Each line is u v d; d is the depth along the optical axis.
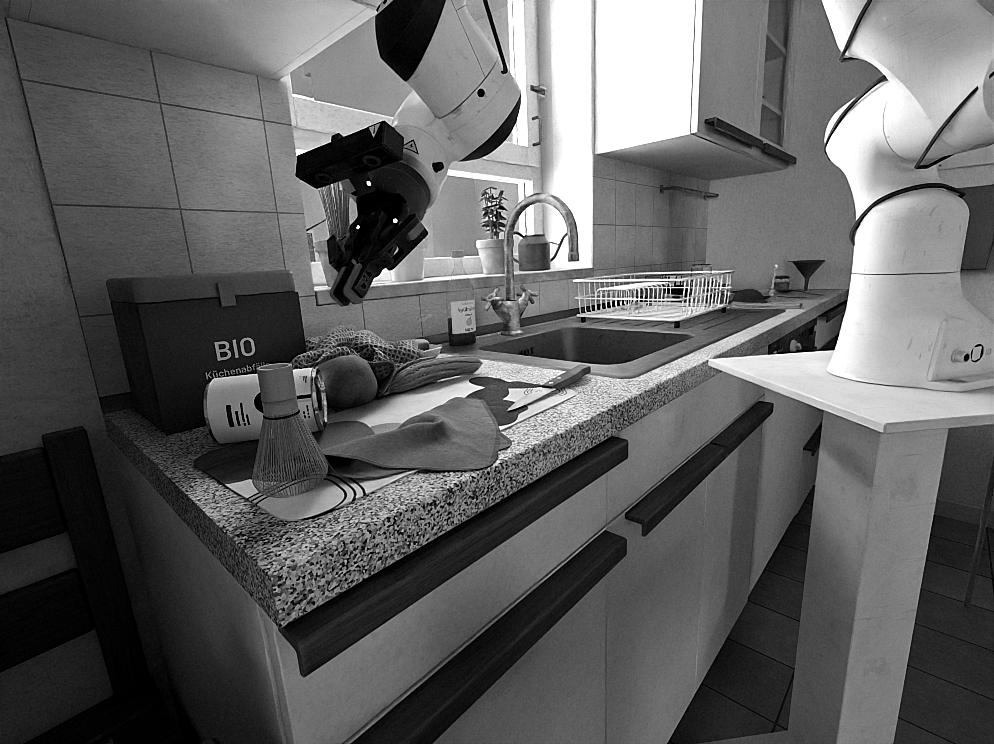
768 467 1.373
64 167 0.639
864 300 0.634
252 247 0.823
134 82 0.682
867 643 0.707
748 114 1.626
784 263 2.141
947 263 0.580
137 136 0.692
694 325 1.246
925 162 0.614
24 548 0.660
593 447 0.598
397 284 1.044
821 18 1.889
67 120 0.636
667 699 0.960
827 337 1.850
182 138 0.732
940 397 0.559
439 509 0.403
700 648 1.087
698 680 1.106
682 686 1.022
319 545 0.334
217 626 0.445
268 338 0.653
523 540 0.531
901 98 0.555
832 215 1.990
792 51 1.914
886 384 0.614
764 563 1.490
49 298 0.648
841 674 0.726
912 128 0.559
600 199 1.605
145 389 0.603
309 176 0.505
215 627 0.452
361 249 0.513
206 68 0.744
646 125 1.426
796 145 2.025
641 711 0.861
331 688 0.368
